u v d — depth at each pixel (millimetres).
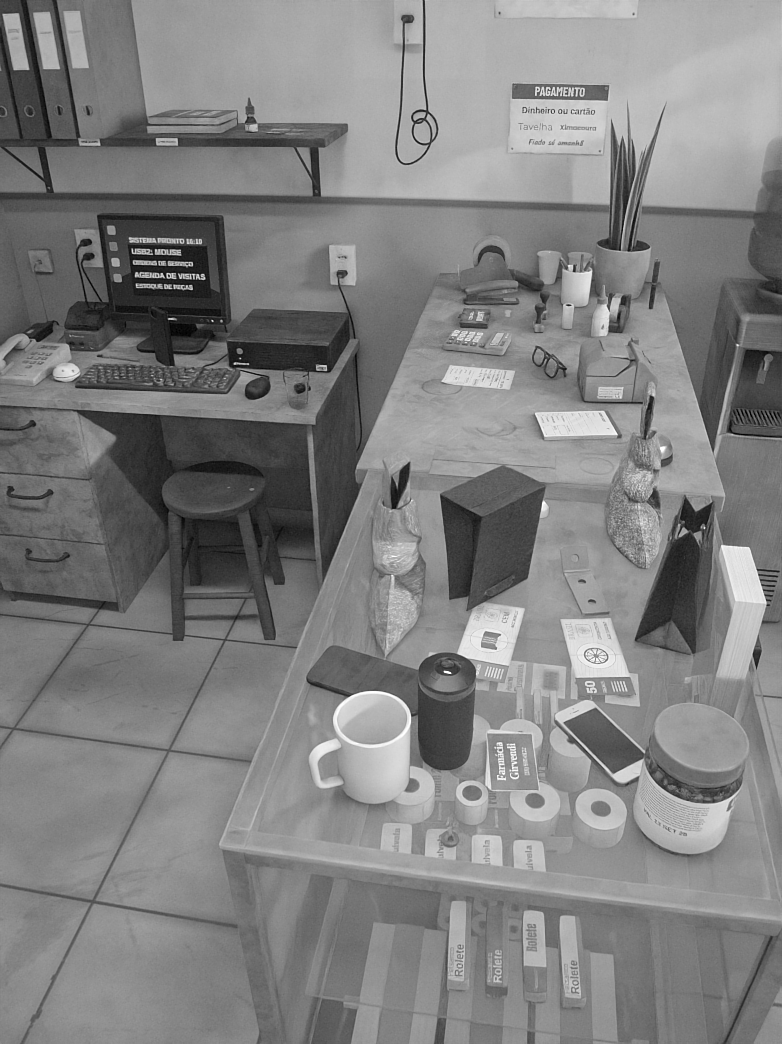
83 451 2389
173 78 2375
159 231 2437
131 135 2255
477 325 2138
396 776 907
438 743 935
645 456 1260
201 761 2205
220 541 3061
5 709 2366
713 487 1477
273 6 2235
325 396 2290
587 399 1760
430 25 2199
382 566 1118
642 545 1269
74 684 2449
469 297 2286
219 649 2573
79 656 2551
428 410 1746
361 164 2418
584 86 2212
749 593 876
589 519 1524
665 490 1471
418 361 1966
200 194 2541
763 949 857
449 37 2207
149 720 2329
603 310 2045
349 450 2733
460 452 1591
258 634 2630
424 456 1582
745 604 866
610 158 2179
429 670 912
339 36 2249
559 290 2394
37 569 2656
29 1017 1647
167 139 2207
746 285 2332
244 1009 1664
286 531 3111
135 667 2508
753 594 874
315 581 2855
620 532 1306
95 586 2652
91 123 2206
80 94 2171
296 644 2589
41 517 2539
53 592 2697
